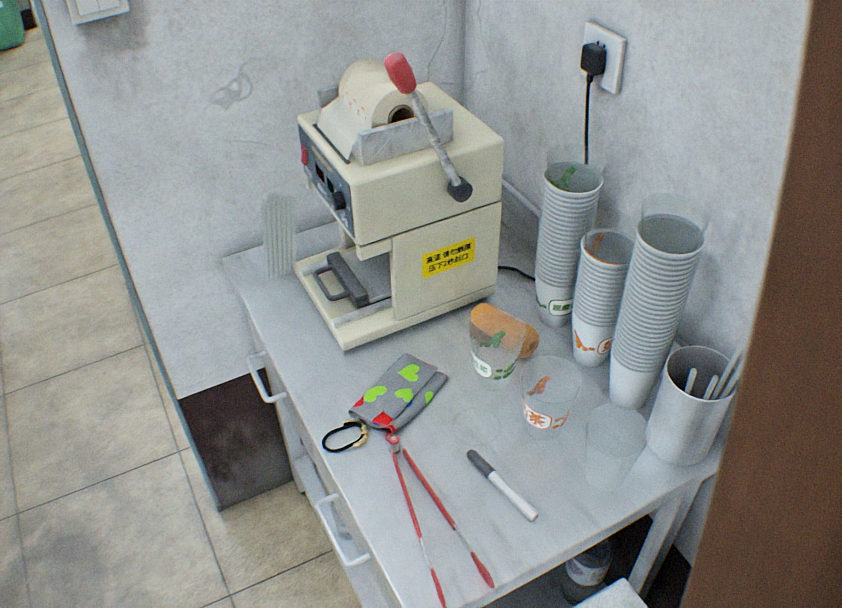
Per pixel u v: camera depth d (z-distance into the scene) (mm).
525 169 1332
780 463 133
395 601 894
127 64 1078
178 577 1718
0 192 3074
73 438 2040
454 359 1177
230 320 1500
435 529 945
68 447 2014
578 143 1155
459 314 1257
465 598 871
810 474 127
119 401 2150
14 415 2101
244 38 1151
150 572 1725
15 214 2934
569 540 929
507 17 1209
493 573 896
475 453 1014
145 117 1147
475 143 1055
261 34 1161
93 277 2601
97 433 2055
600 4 987
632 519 973
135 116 1137
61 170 3196
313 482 1738
